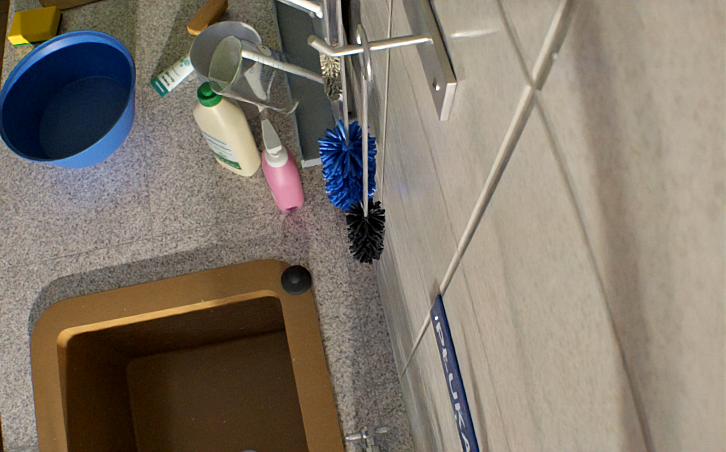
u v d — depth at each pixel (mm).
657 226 110
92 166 1002
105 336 983
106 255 948
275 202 967
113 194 984
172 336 1067
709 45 82
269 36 1089
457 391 369
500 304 240
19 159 1008
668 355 114
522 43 159
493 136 205
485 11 183
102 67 1042
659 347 117
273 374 1162
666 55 95
